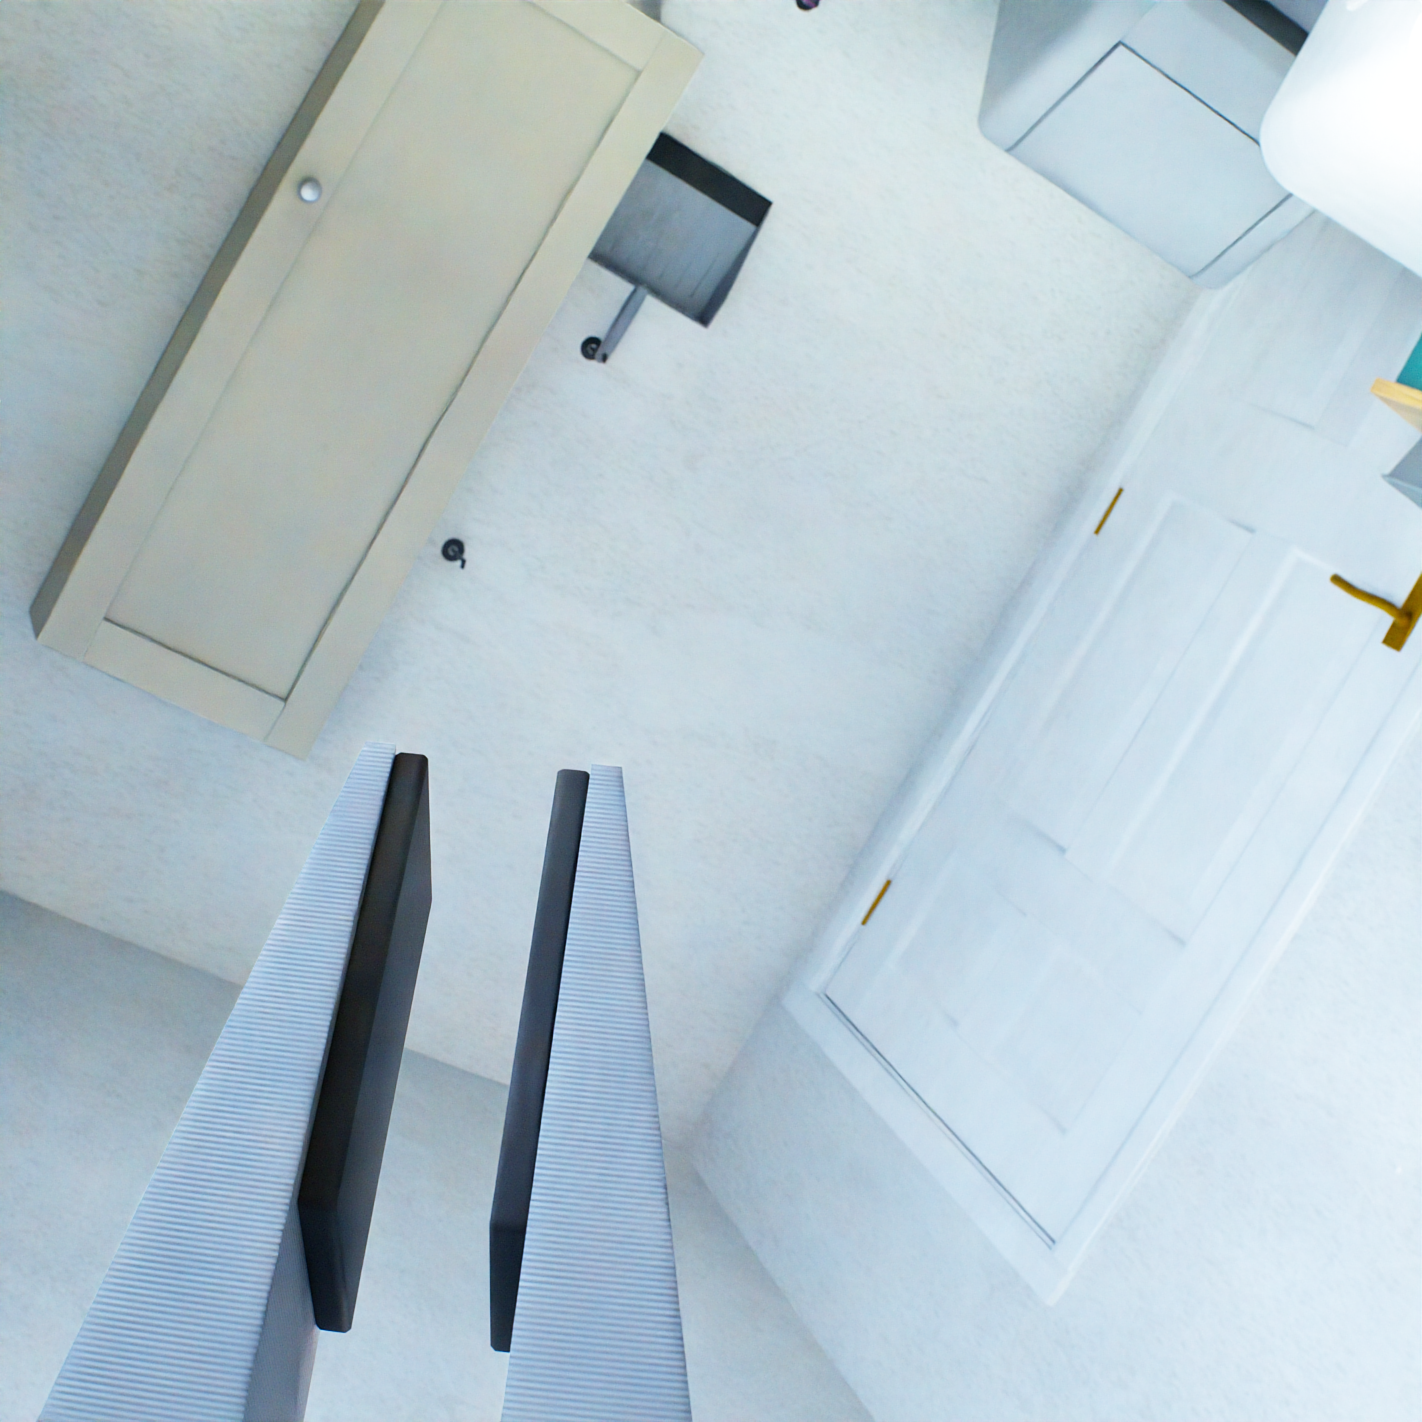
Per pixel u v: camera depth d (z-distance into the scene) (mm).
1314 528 2989
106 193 2783
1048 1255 2825
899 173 3201
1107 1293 2719
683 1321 2971
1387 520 2868
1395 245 1467
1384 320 3028
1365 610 2844
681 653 3354
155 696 3062
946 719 3559
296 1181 101
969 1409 2836
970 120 3212
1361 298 3095
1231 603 3079
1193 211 2138
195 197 2831
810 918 3623
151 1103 2695
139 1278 95
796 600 3397
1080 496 3494
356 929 114
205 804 3149
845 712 3504
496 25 2756
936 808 3485
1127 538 3348
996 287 3331
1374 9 1277
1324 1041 2592
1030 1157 2958
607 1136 104
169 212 2825
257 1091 104
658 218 3055
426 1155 3045
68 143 2740
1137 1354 2628
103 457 2911
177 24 2736
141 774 3095
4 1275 2100
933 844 3452
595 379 3141
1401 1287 2330
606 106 2851
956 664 3551
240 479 2850
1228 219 2137
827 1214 3278
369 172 2766
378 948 113
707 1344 2937
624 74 2844
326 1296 108
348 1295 109
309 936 112
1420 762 2643
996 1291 2895
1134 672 3208
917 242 3253
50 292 2802
